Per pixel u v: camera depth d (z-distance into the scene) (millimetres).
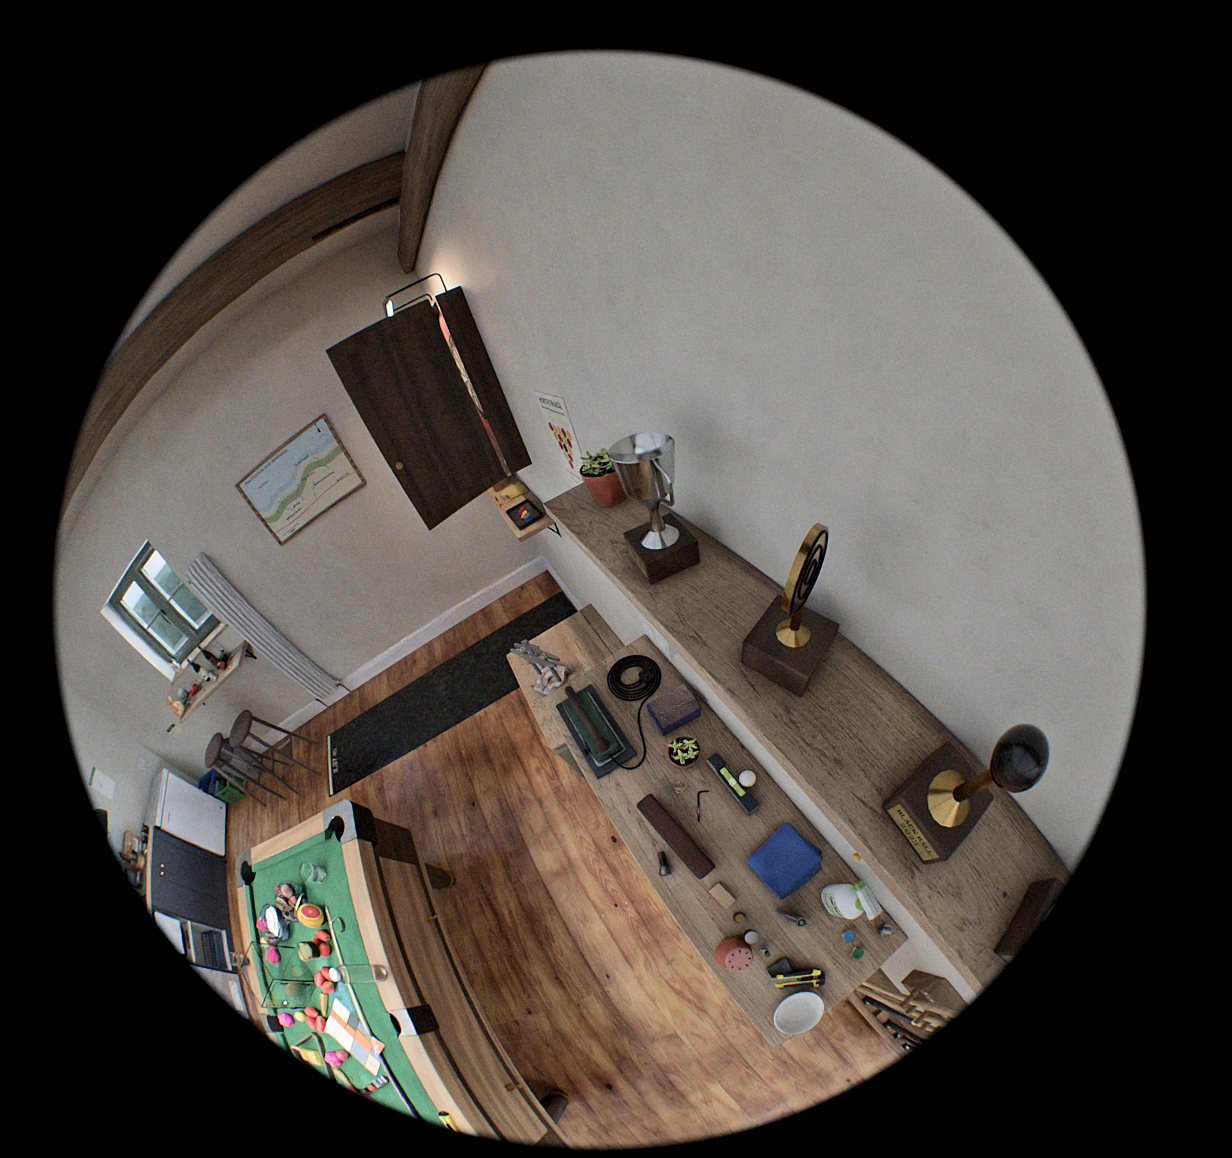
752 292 244
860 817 260
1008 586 169
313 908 827
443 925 1128
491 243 569
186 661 1782
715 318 303
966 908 146
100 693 1127
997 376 111
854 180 95
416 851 1381
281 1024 426
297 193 406
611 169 232
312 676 2372
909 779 249
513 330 793
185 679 1769
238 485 1501
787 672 353
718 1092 547
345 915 857
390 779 2110
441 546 2550
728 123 112
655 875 788
